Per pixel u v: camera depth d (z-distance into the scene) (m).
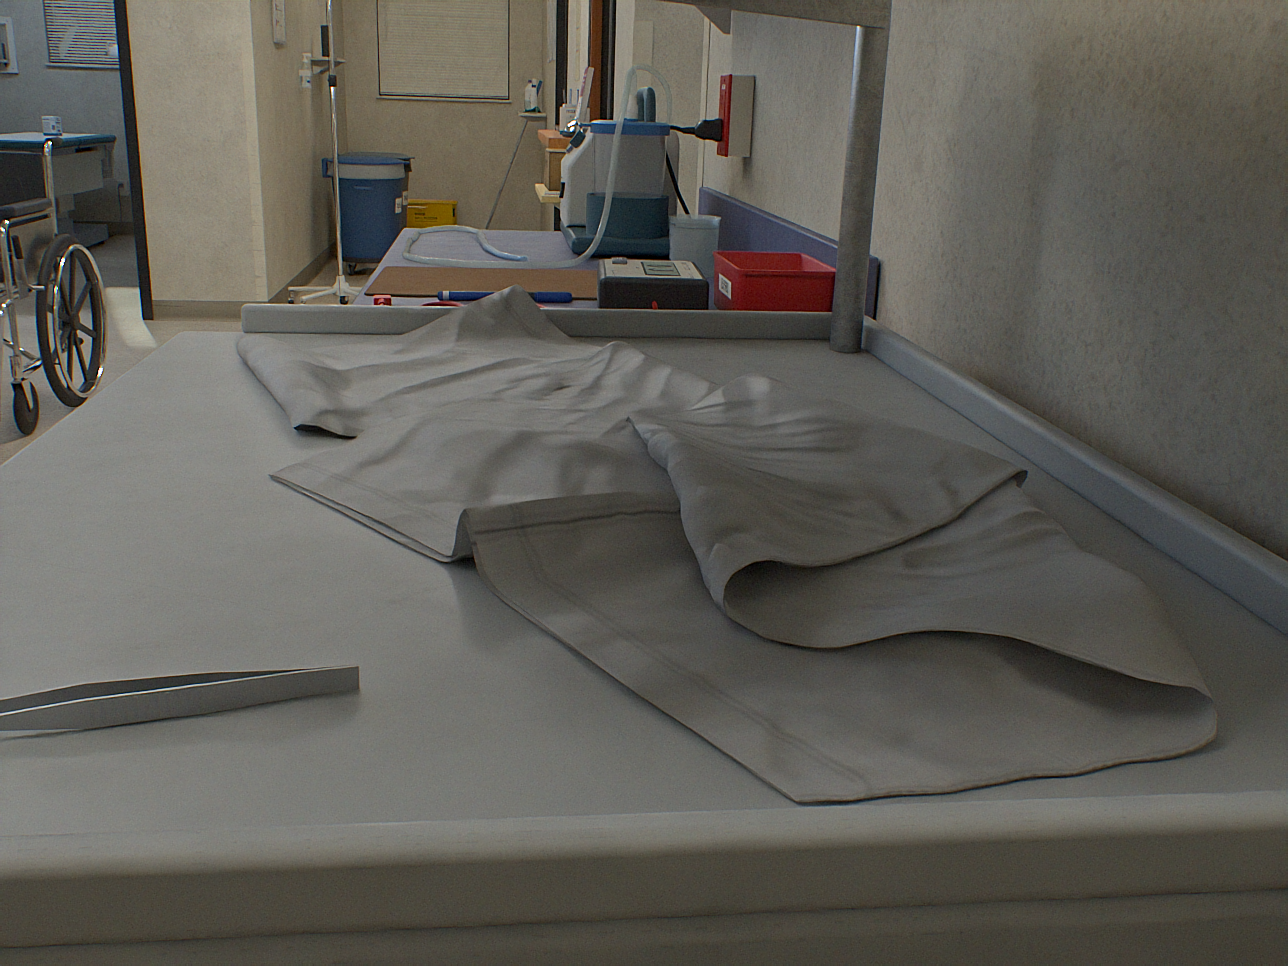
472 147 9.445
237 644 0.414
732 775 0.343
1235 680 0.413
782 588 0.467
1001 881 0.290
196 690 0.364
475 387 0.773
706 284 1.191
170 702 0.361
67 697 0.362
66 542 0.500
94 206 9.256
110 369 4.919
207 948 0.272
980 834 0.286
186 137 5.752
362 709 0.373
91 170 8.447
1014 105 0.860
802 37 1.450
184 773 0.335
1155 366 0.677
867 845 0.282
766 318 0.986
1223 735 0.376
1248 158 0.593
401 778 0.336
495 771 0.341
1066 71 0.781
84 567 0.475
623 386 0.781
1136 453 0.697
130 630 0.421
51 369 4.049
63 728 0.353
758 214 1.593
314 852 0.268
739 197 1.824
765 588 0.467
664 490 0.537
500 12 9.192
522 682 0.394
